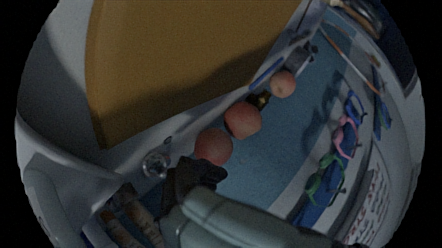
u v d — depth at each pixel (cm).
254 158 40.3
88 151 10.3
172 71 11.7
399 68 87.3
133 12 5.2
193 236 6.4
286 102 47.8
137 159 19.4
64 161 5.2
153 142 20.0
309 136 43.8
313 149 42.2
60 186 7.3
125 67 7.7
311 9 22.7
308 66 56.9
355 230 27.9
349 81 58.5
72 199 9.8
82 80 6.2
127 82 8.7
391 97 69.1
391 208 27.4
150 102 12.3
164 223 7.3
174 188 10.1
